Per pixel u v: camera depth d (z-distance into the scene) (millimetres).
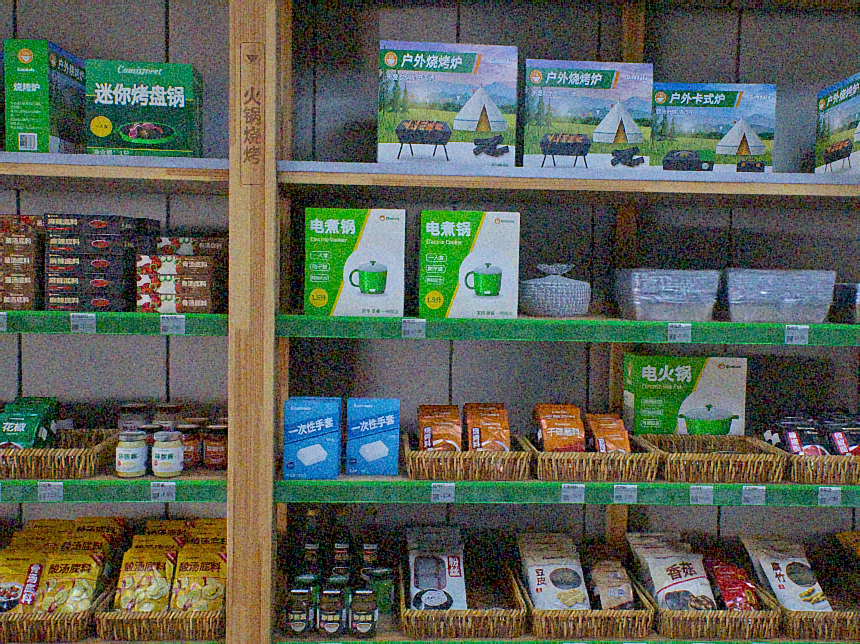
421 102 2038
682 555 2365
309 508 2389
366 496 2077
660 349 2562
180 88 2011
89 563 2215
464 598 2234
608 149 2204
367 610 2107
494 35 2480
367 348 2515
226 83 2448
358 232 2056
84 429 2289
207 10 2433
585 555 2458
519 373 2544
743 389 2394
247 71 1971
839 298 2227
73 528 2419
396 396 2528
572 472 2119
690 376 2383
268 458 2027
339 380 2516
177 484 2051
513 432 2554
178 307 2041
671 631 2158
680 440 2377
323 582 2487
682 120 2331
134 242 2121
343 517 2541
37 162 1988
